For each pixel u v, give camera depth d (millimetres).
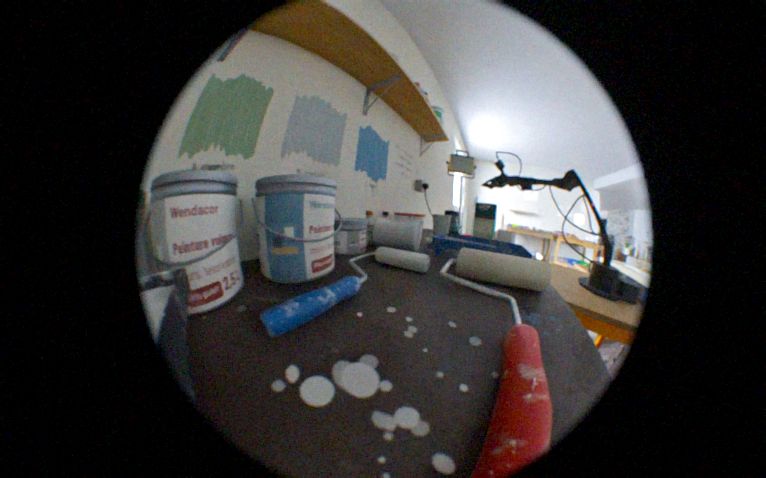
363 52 253
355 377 81
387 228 427
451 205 1954
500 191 3301
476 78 936
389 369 92
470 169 1078
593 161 1046
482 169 3453
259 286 172
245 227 249
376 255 326
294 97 253
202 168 128
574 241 1956
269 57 123
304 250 205
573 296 207
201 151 113
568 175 296
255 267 230
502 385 52
